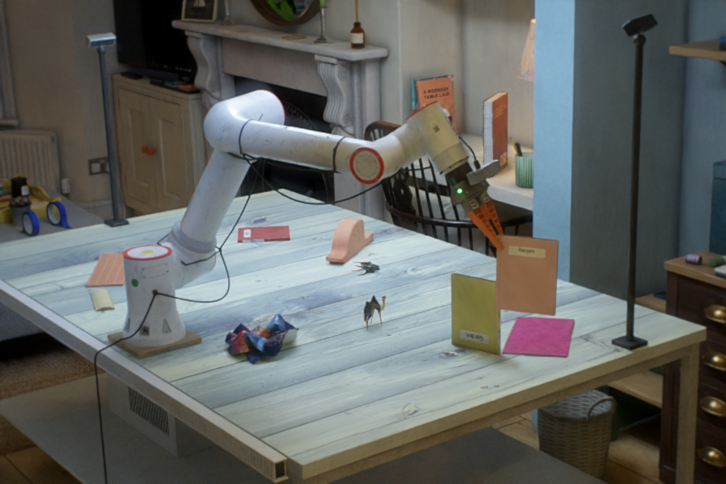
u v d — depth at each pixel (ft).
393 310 10.772
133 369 9.689
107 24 22.185
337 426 8.570
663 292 13.678
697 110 13.409
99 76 22.311
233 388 9.250
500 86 15.948
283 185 19.452
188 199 20.770
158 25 21.177
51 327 10.855
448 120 8.938
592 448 12.555
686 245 13.885
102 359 10.088
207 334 10.343
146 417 12.373
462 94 16.589
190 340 10.093
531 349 9.775
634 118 9.336
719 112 13.174
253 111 9.528
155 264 9.859
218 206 10.035
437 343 10.000
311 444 8.315
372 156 8.715
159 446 12.229
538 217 13.361
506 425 14.240
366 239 12.612
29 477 13.361
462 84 16.552
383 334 10.226
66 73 22.143
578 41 12.484
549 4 12.633
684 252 13.927
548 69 12.817
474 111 16.463
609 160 13.091
